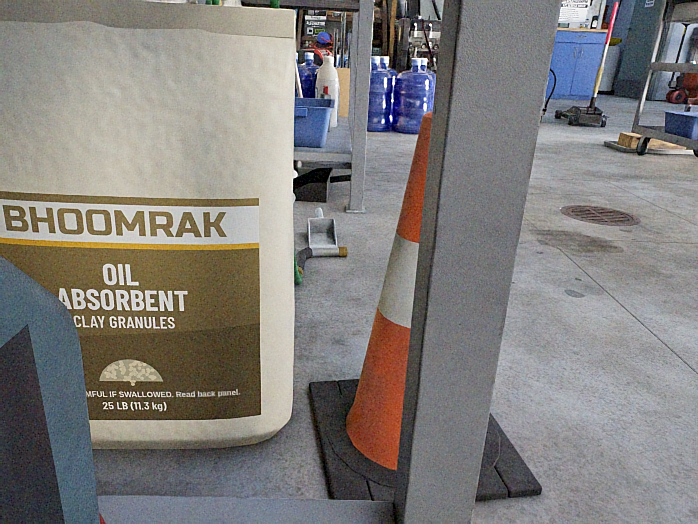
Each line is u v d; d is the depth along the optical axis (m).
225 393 0.705
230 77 0.608
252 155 0.621
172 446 0.745
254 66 0.611
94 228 0.616
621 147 3.443
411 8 5.023
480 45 0.245
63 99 0.593
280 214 0.650
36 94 0.595
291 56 0.616
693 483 0.737
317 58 4.193
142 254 0.629
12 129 0.599
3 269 0.119
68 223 0.614
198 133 0.607
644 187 2.469
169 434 0.723
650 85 8.110
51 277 0.634
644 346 1.083
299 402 0.859
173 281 0.642
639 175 2.728
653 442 0.811
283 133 0.628
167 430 0.720
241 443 0.758
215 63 0.605
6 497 0.122
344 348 1.021
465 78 0.250
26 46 0.596
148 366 0.677
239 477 0.706
